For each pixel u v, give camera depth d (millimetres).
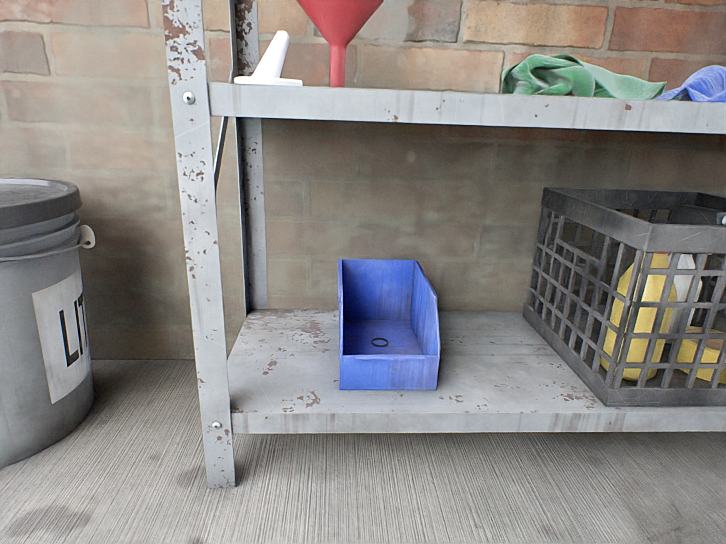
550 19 761
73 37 735
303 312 894
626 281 660
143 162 804
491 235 880
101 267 863
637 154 843
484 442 730
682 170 857
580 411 619
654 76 799
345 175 829
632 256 909
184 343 923
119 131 785
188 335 918
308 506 600
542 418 617
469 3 748
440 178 839
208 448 602
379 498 616
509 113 484
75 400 719
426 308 718
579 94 610
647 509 614
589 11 760
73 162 798
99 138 787
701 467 694
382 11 745
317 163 819
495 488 640
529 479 658
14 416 634
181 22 438
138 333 911
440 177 838
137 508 588
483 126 813
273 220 849
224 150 804
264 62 500
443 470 669
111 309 891
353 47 760
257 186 826
